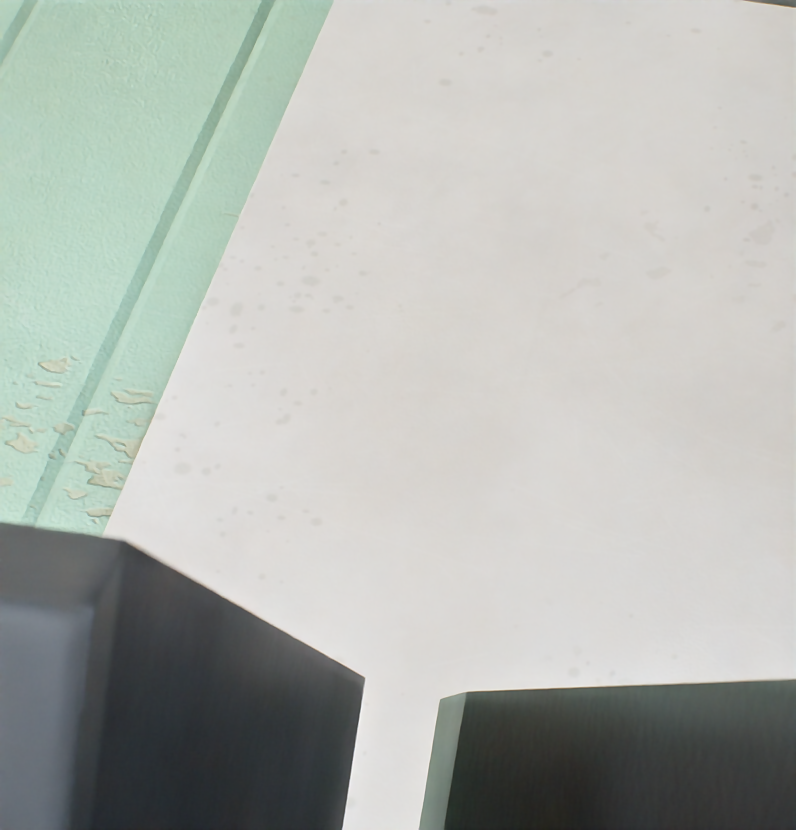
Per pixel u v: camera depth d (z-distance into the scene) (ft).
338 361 2.104
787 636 1.876
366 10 2.437
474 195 2.240
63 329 2.292
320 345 2.118
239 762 0.234
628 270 2.161
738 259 2.164
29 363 2.264
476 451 2.025
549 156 2.271
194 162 2.450
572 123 2.301
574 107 2.317
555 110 2.316
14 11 2.634
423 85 2.351
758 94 2.317
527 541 1.956
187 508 1.999
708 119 2.296
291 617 1.916
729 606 1.899
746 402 2.046
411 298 2.152
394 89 2.350
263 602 1.928
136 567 0.167
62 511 2.137
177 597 0.185
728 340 2.096
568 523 1.966
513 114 2.315
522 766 0.313
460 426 2.045
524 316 2.129
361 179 2.263
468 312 2.136
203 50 2.567
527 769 0.310
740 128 2.284
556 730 0.298
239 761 0.234
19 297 2.325
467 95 2.338
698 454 2.009
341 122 2.320
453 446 2.030
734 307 2.123
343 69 2.375
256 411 2.069
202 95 2.516
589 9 2.419
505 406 2.058
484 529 1.967
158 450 2.045
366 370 2.095
